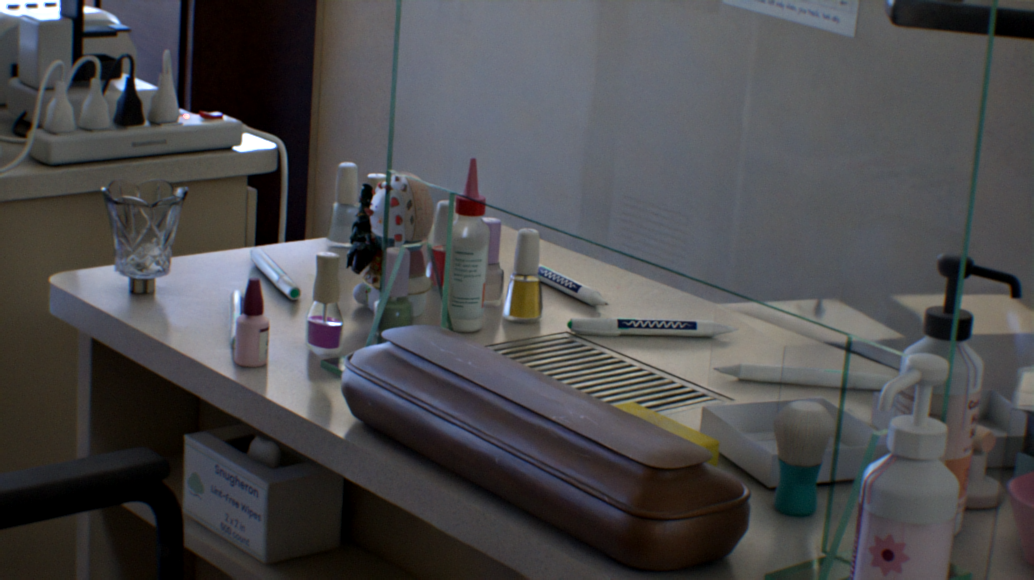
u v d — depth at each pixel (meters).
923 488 1.158
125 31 2.469
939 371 1.153
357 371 1.533
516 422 1.421
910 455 1.163
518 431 1.411
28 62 2.417
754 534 1.406
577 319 1.813
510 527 1.393
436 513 1.453
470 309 1.789
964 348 1.393
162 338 1.722
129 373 1.905
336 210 2.026
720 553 1.342
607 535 1.327
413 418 1.482
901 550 1.165
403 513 1.733
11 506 1.584
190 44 4.261
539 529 1.390
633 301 1.924
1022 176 2.971
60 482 1.611
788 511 1.441
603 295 1.936
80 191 2.280
